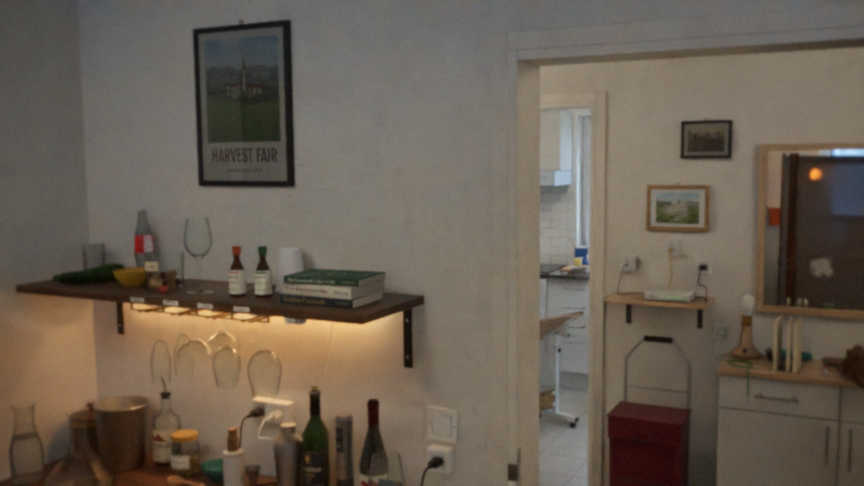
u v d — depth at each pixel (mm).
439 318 2264
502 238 2146
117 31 2682
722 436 3610
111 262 2790
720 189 3863
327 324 2428
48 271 2688
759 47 1878
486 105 2146
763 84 3740
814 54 3638
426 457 2322
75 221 2773
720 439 3615
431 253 2256
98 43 2723
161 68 2615
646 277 4052
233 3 2469
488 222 2174
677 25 1907
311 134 2391
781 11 1809
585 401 6383
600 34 1986
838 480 3421
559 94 4144
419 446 2329
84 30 2746
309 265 2436
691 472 4043
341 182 2361
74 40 2743
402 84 2247
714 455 3987
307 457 2331
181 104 2593
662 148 3961
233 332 2586
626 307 4104
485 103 2147
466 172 2188
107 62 2714
